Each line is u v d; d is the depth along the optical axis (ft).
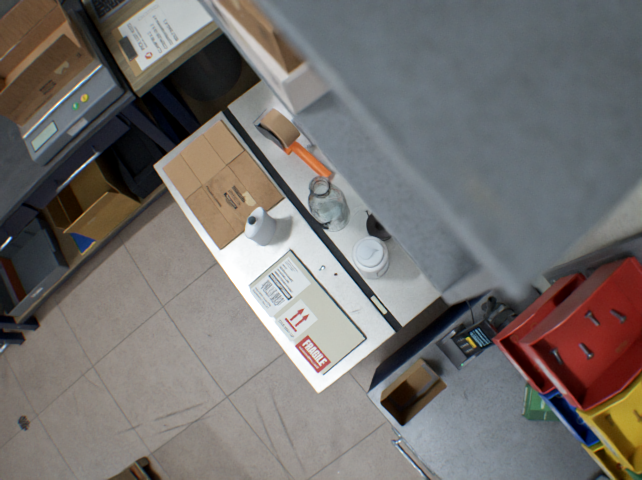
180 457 6.660
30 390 6.819
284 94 1.929
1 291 6.343
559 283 3.253
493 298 4.033
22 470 6.485
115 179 6.389
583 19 0.775
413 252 1.958
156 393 6.880
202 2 2.224
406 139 0.728
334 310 4.720
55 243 6.629
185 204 4.996
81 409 6.783
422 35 0.766
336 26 0.771
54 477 6.485
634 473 2.325
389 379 4.146
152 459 6.638
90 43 4.597
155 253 7.358
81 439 6.666
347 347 4.643
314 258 4.871
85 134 4.661
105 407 6.806
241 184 4.998
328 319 4.702
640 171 0.716
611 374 2.458
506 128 0.731
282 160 5.091
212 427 6.779
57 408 6.769
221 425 6.789
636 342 2.564
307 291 4.760
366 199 2.005
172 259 7.338
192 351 7.032
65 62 4.240
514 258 0.689
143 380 6.921
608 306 2.654
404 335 7.090
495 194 0.710
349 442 6.748
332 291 4.800
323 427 6.797
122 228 6.933
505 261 0.689
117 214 6.570
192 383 6.925
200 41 4.878
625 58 0.759
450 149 0.724
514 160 0.721
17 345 6.988
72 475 6.511
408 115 0.736
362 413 6.844
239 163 5.047
